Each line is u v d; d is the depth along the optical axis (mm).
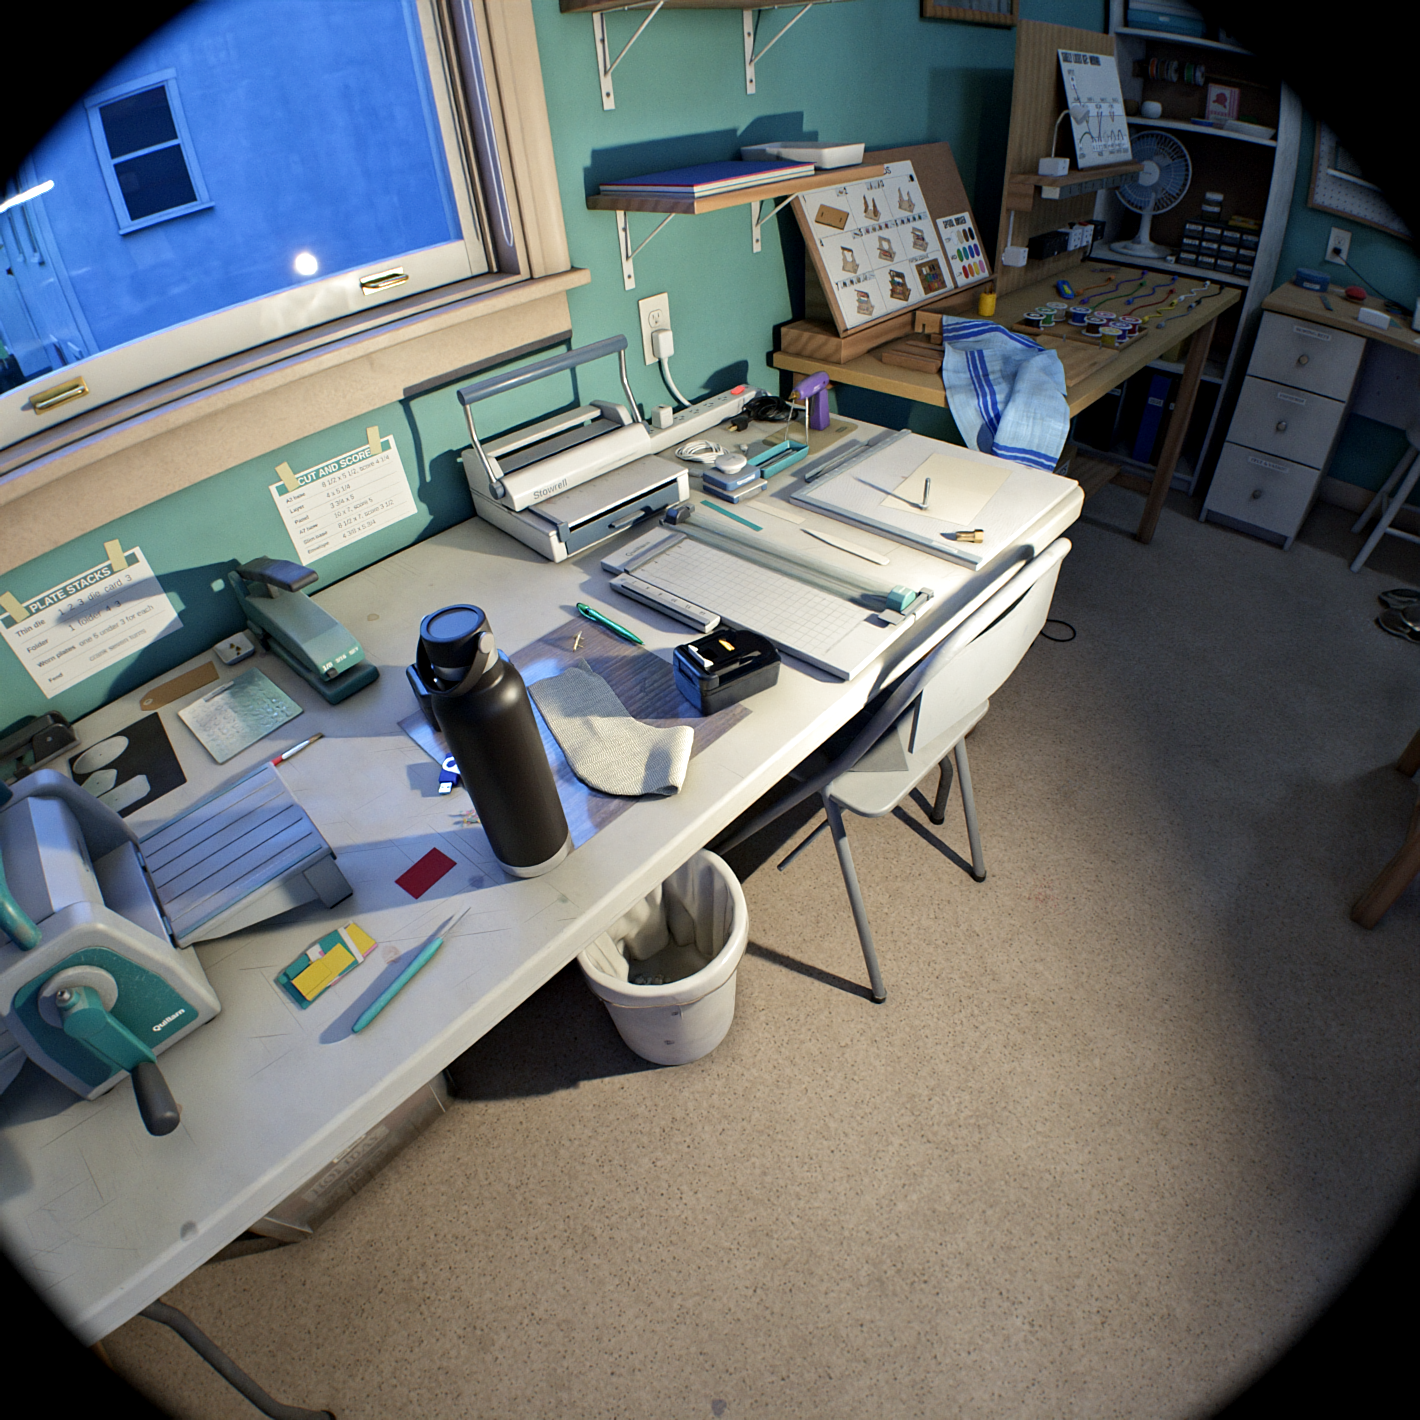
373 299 1067
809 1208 1105
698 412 1430
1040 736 1794
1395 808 1526
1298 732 1725
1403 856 1208
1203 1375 856
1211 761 1686
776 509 1185
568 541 1104
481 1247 1094
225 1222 499
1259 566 2253
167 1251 473
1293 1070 1159
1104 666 1960
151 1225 485
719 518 1180
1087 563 2325
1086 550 2380
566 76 1030
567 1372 963
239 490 989
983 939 1417
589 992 1405
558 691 889
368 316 1037
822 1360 953
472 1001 612
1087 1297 968
